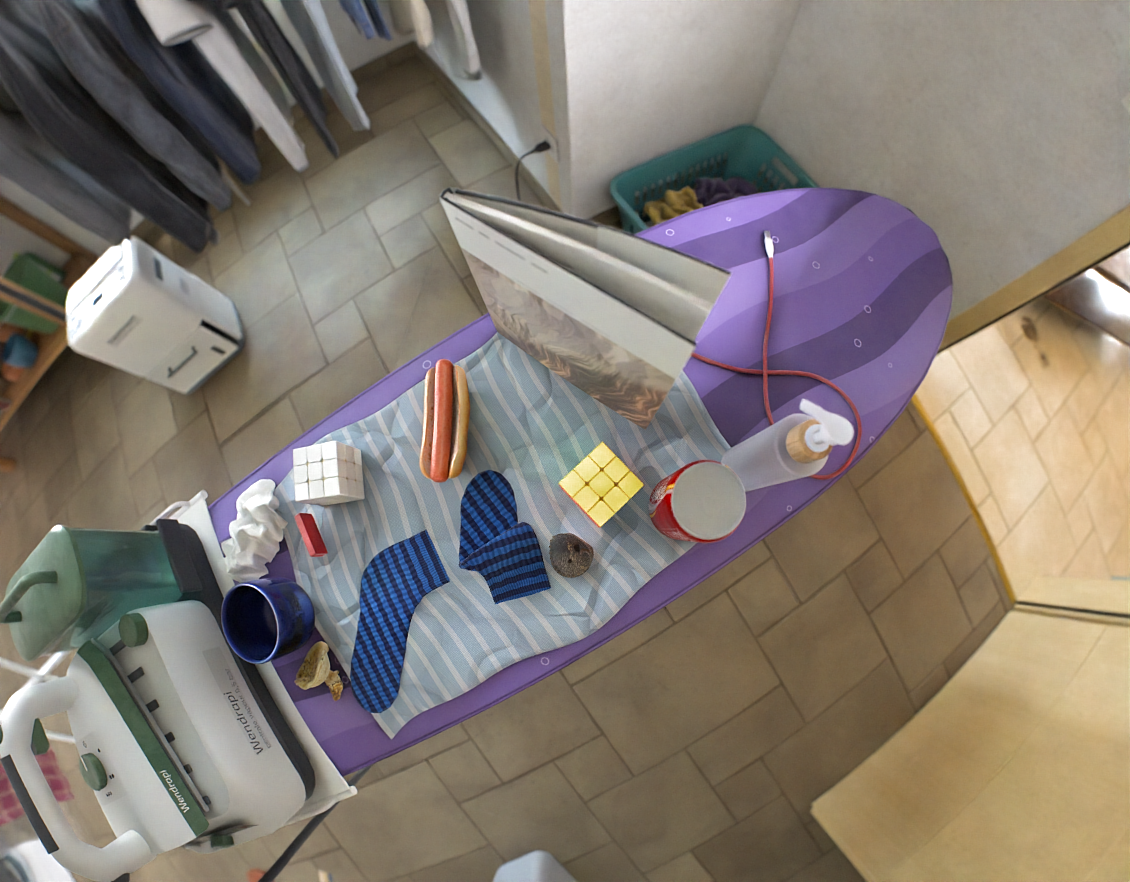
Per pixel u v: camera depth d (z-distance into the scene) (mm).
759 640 1200
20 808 441
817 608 1210
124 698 298
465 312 1364
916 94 708
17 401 1113
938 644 1177
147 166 636
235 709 375
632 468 477
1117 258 935
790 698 1170
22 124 385
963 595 1200
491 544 444
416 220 1425
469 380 493
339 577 461
